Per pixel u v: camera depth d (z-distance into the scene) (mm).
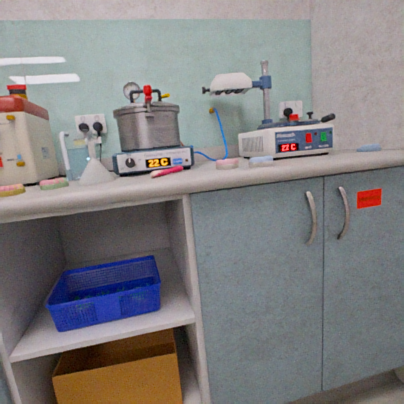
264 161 727
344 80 1091
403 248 826
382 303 848
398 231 809
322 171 690
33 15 1006
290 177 675
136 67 1111
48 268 971
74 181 842
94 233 1192
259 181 659
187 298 826
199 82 1176
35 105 876
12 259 727
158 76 1135
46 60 1036
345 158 745
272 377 804
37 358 788
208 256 686
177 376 822
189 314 746
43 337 704
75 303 703
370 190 759
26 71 1029
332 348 836
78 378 769
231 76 1023
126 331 699
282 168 672
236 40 1177
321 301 792
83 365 1011
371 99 979
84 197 576
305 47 1250
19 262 763
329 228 752
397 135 900
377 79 944
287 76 1257
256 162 736
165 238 1266
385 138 946
